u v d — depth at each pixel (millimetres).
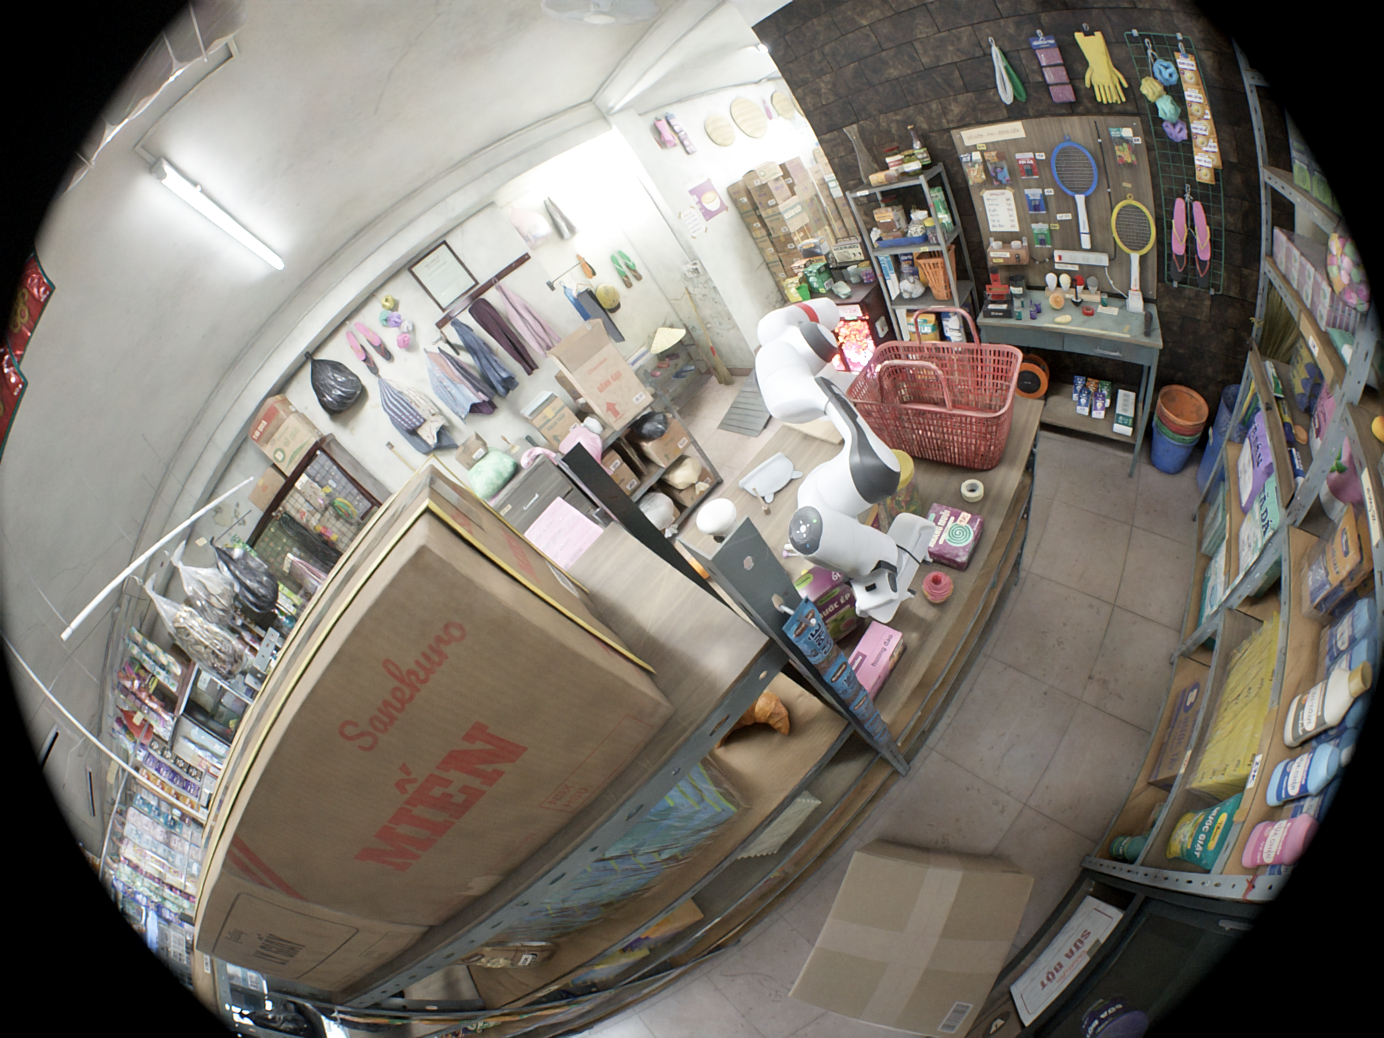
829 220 3529
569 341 2327
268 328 1406
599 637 303
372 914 164
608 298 3417
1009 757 999
